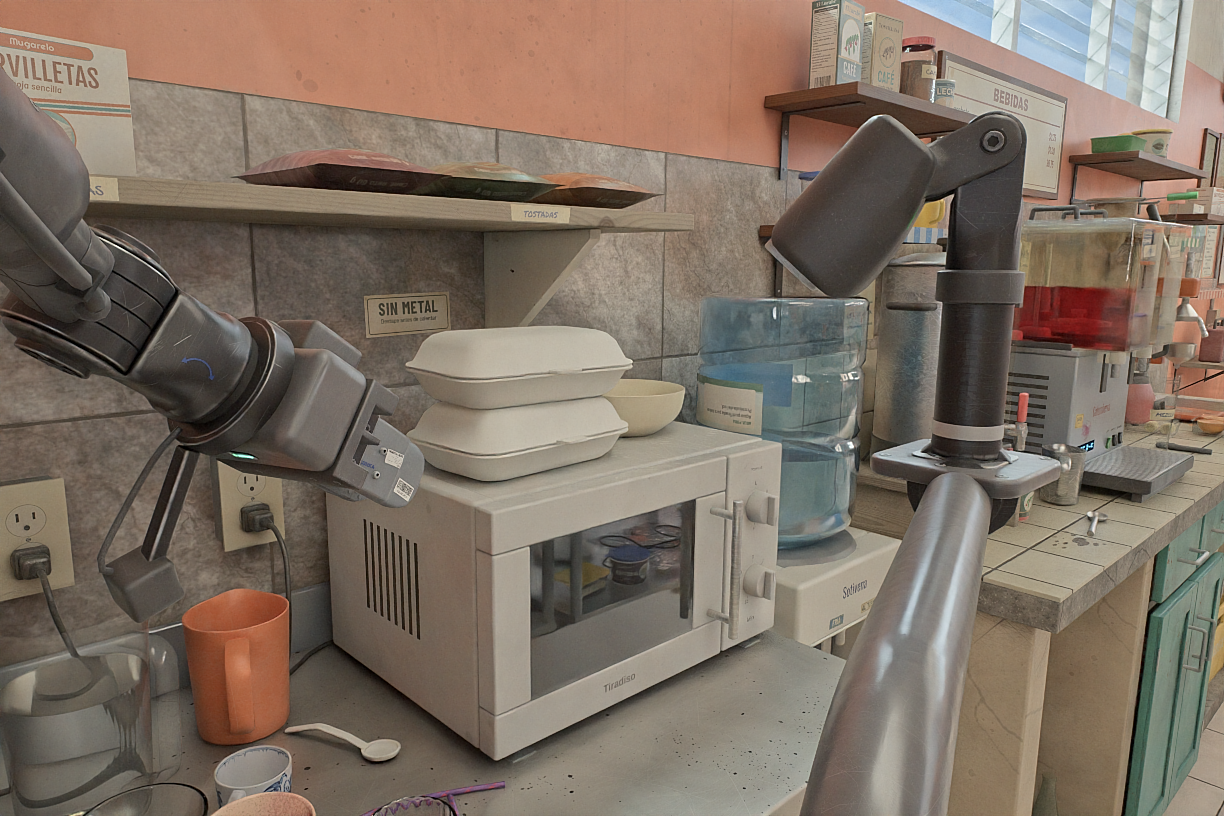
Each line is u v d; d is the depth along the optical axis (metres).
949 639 0.195
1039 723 1.393
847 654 1.493
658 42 1.393
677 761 0.847
